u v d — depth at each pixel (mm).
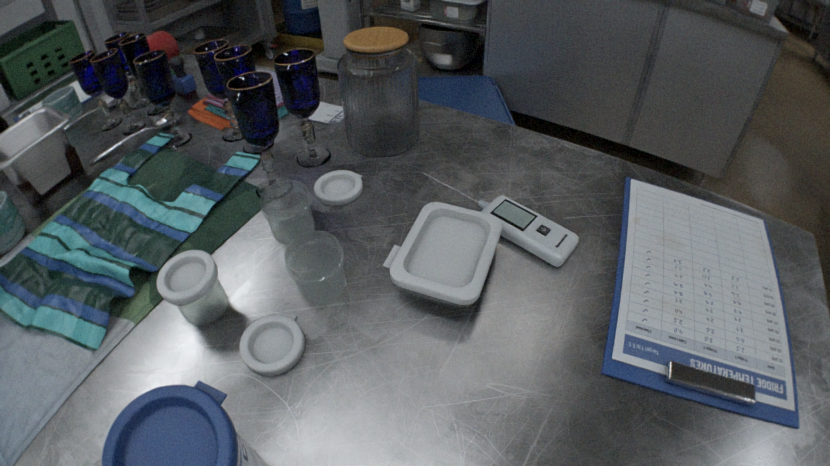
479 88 1894
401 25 3522
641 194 525
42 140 522
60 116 569
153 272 452
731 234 468
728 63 1347
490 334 393
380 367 371
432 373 366
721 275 422
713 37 1321
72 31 1017
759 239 460
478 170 572
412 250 425
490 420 333
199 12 2871
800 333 362
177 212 515
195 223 505
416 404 345
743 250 448
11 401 320
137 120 733
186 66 917
